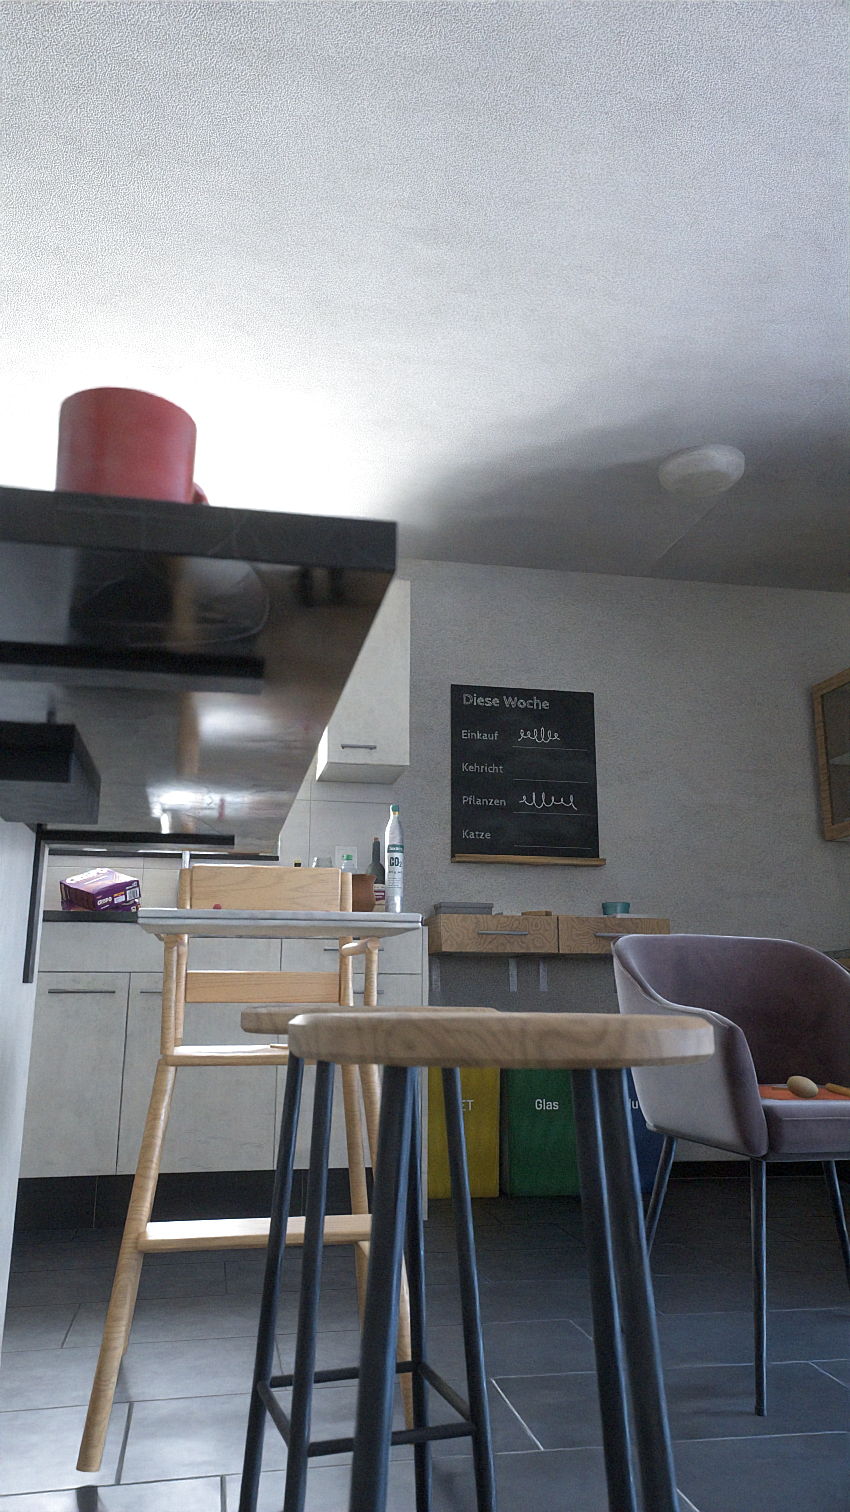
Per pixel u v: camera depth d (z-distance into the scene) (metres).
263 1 1.926
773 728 4.453
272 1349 1.317
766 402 3.182
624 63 2.046
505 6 1.932
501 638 4.311
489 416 3.258
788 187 2.351
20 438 3.412
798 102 2.135
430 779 4.121
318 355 2.955
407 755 3.751
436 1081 3.583
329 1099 1.222
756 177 2.323
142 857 3.839
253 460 3.533
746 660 4.501
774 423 3.297
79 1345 2.063
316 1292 1.162
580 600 4.417
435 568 4.325
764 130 2.201
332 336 2.871
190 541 0.532
